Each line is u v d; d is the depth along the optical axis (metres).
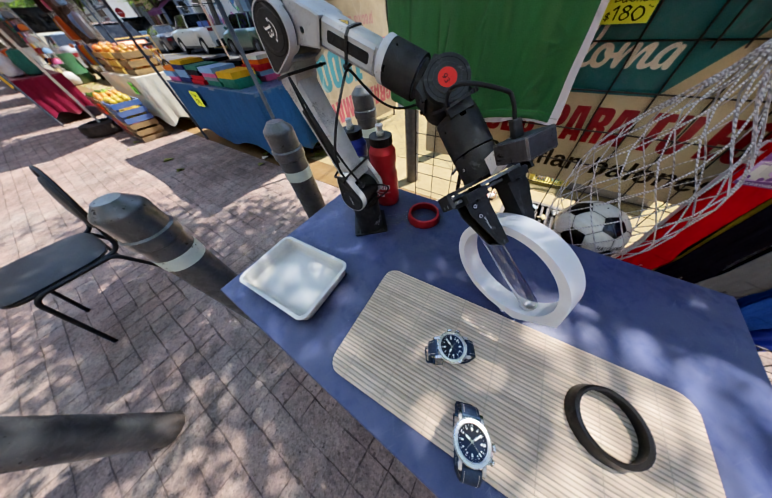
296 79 0.339
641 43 0.485
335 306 0.434
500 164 0.228
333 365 0.359
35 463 0.573
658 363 0.332
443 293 0.433
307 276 0.485
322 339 0.392
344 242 0.552
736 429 0.278
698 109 0.502
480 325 0.386
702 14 0.425
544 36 0.434
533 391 0.317
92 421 0.676
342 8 2.024
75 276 1.005
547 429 0.289
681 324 0.367
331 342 0.387
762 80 0.329
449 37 0.515
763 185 0.462
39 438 0.571
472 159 0.262
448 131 0.267
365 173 0.491
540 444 0.280
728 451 0.266
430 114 0.292
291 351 0.382
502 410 0.305
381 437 0.297
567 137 0.671
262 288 0.471
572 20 0.402
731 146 0.357
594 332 0.368
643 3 0.442
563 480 0.258
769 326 0.613
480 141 0.255
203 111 2.612
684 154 0.562
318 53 0.349
